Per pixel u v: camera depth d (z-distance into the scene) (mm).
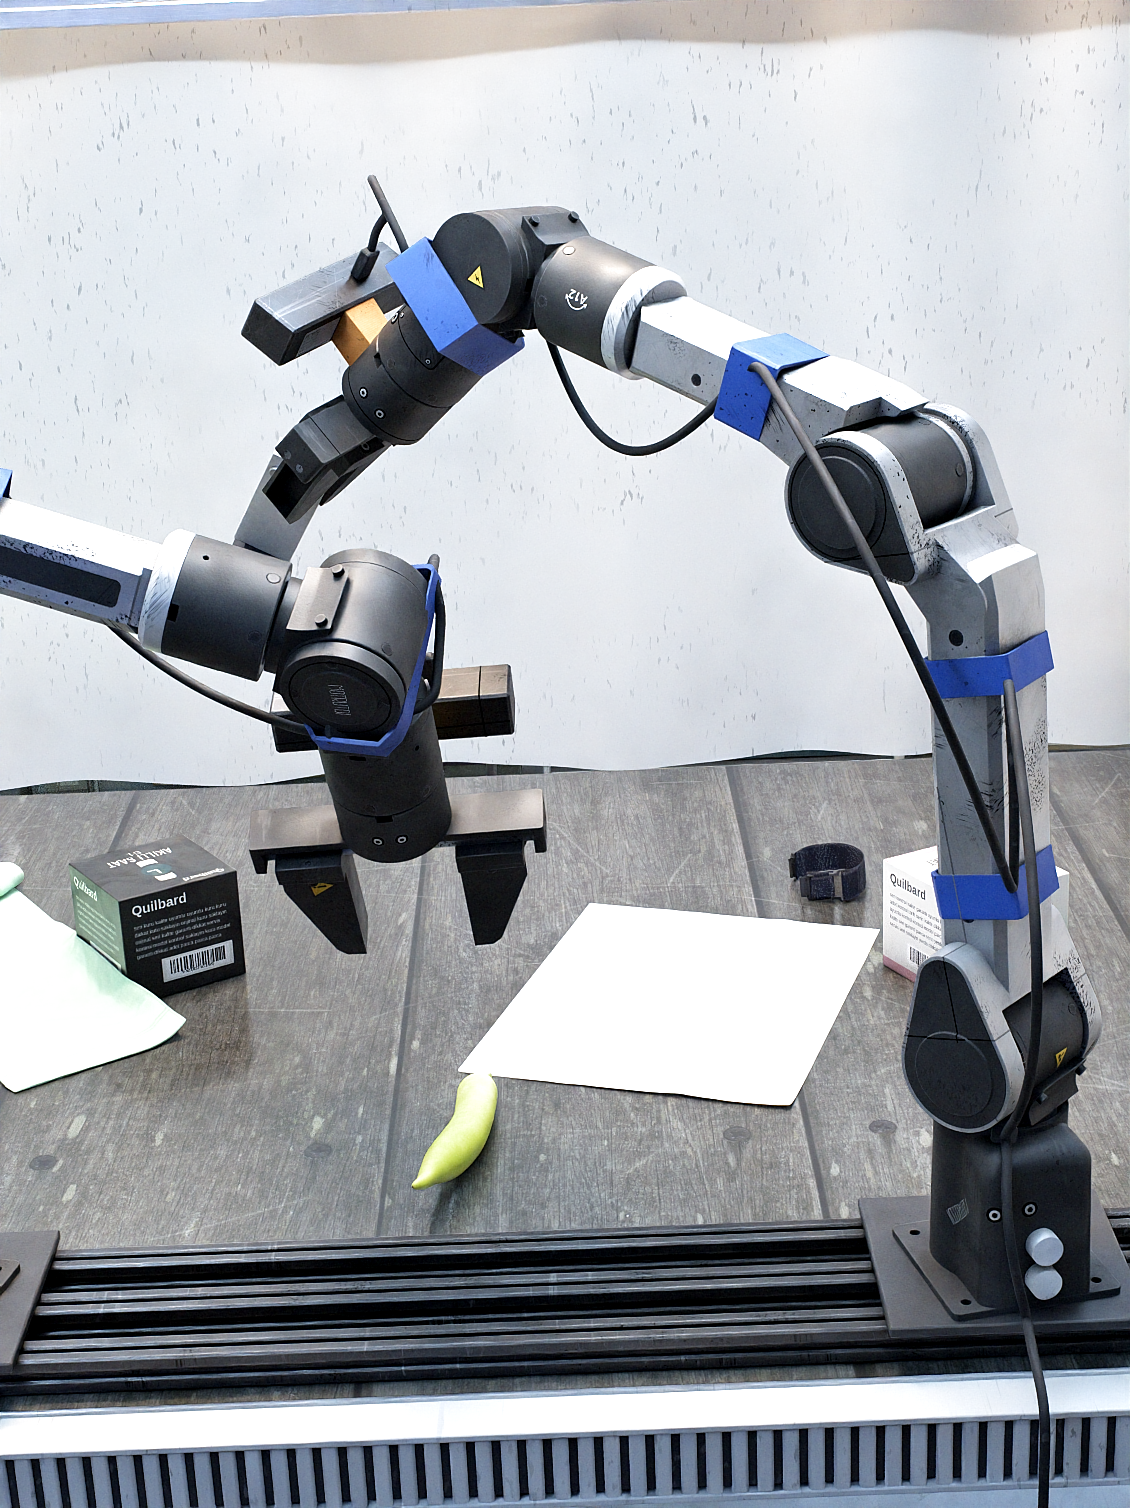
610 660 2027
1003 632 1128
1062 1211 1195
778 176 1919
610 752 2053
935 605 1138
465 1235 1310
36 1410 1209
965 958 1171
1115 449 1982
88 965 1687
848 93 1894
